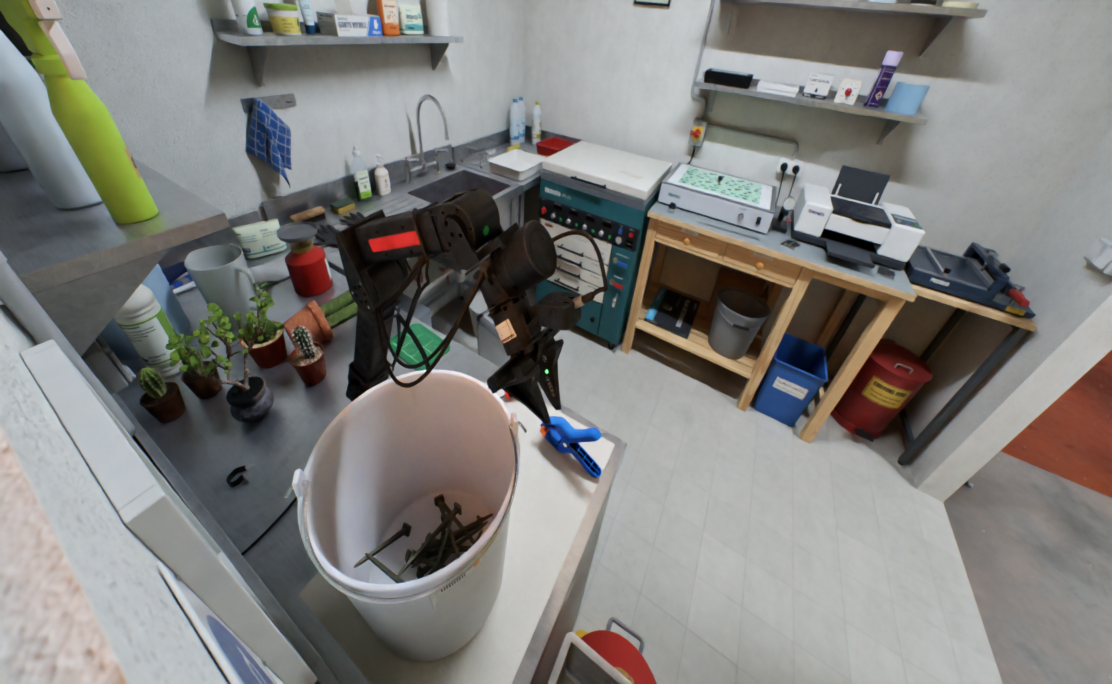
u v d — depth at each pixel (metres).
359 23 1.532
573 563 0.708
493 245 0.441
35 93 0.477
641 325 2.460
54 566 0.113
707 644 1.411
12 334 0.356
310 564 0.673
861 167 2.026
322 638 0.598
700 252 2.035
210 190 1.380
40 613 0.104
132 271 0.555
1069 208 1.625
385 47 1.818
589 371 2.446
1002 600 1.606
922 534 1.798
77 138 0.456
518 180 2.253
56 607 0.106
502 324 0.475
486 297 0.477
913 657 1.431
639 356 2.594
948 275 1.702
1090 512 1.958
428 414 0.678
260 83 1.397
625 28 2.355
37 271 0.425
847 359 1.890
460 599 0.488
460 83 2.320
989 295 1.619
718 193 2.015
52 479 0.156
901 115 1.689
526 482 0.821
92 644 0.100
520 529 0.746
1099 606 1.619
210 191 1.381
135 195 0.510
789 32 1.958
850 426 2.223
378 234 0.534
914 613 1.543
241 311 1.171
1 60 0.453
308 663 0.511
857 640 1.457
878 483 1.989
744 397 2.250
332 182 1.754
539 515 0.769
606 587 1.525
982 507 1.931
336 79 1.659
